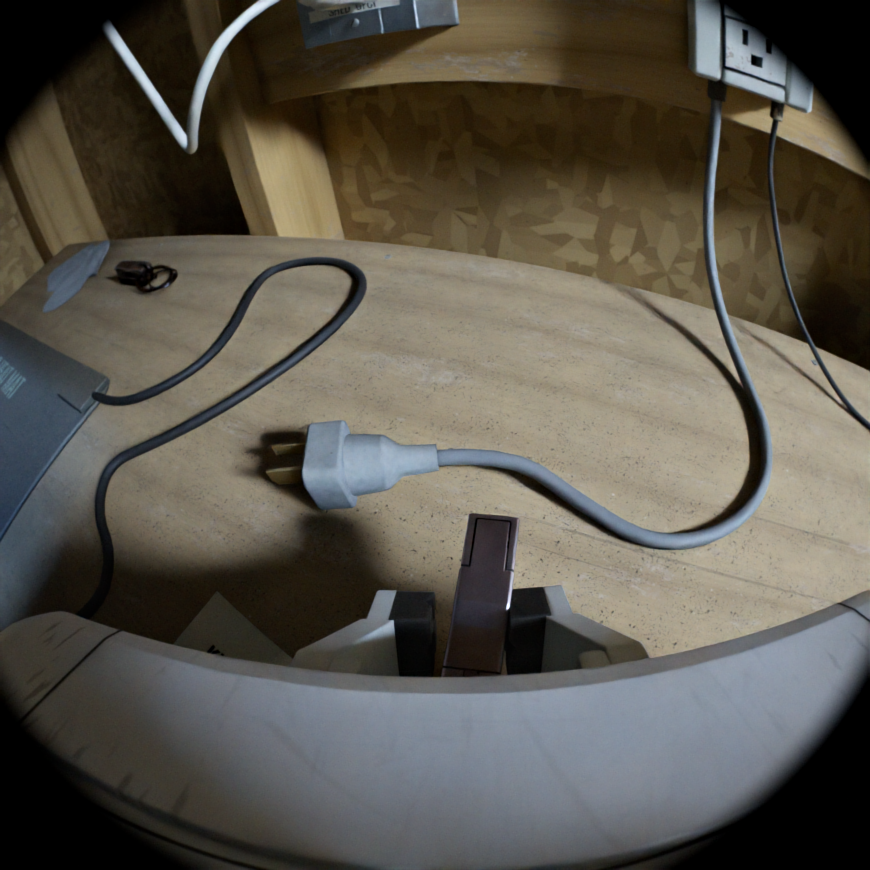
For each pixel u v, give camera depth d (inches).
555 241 14.19
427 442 8.01
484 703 2.21
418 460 6.90
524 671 3.83
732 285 11.92
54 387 10.77
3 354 13.52
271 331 10.74
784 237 9.70
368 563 6.65
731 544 5.93
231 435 8.65
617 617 5.61
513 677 2.48
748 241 10.56
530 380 8.68
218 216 20.10
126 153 18.78
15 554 7.07
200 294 12.68
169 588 6.55
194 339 11.09
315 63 9.83
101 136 18.27
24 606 6.21
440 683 2.46
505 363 9.05
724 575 5.64
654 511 6.57
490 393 8.58
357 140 14.19
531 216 13.89
